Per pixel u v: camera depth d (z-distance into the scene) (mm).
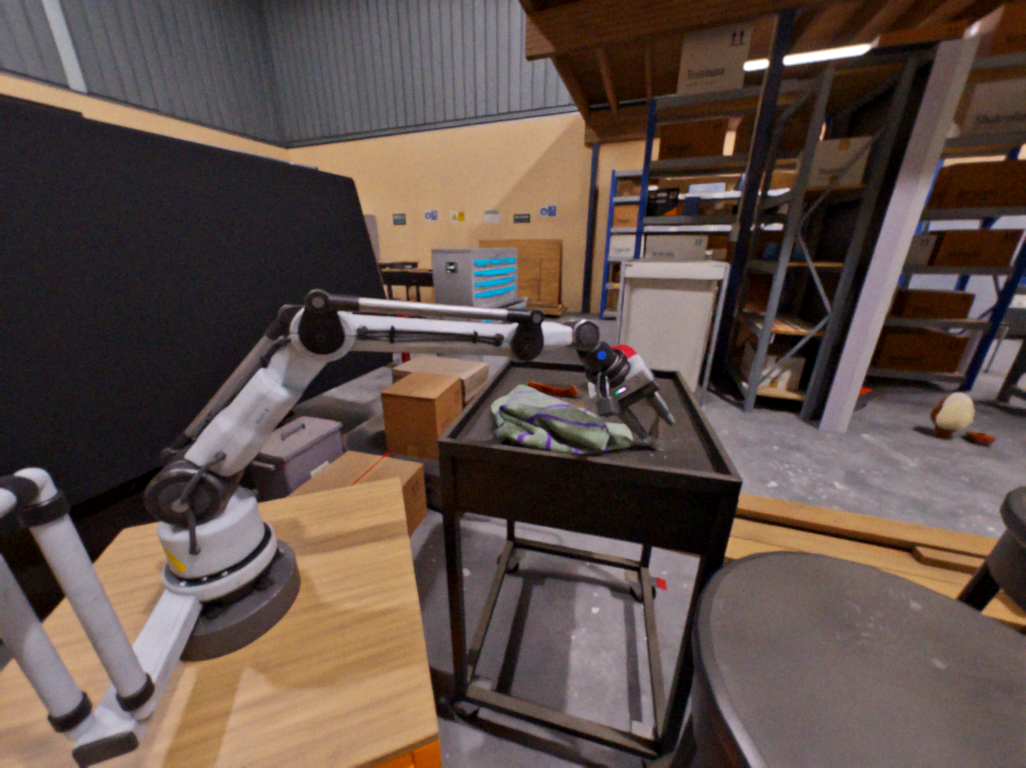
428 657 1035
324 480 1400
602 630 1106
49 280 900
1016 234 2557
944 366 2937
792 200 2135
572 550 1231
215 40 6095
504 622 1130
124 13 5042
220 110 6279
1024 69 2491
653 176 3578
